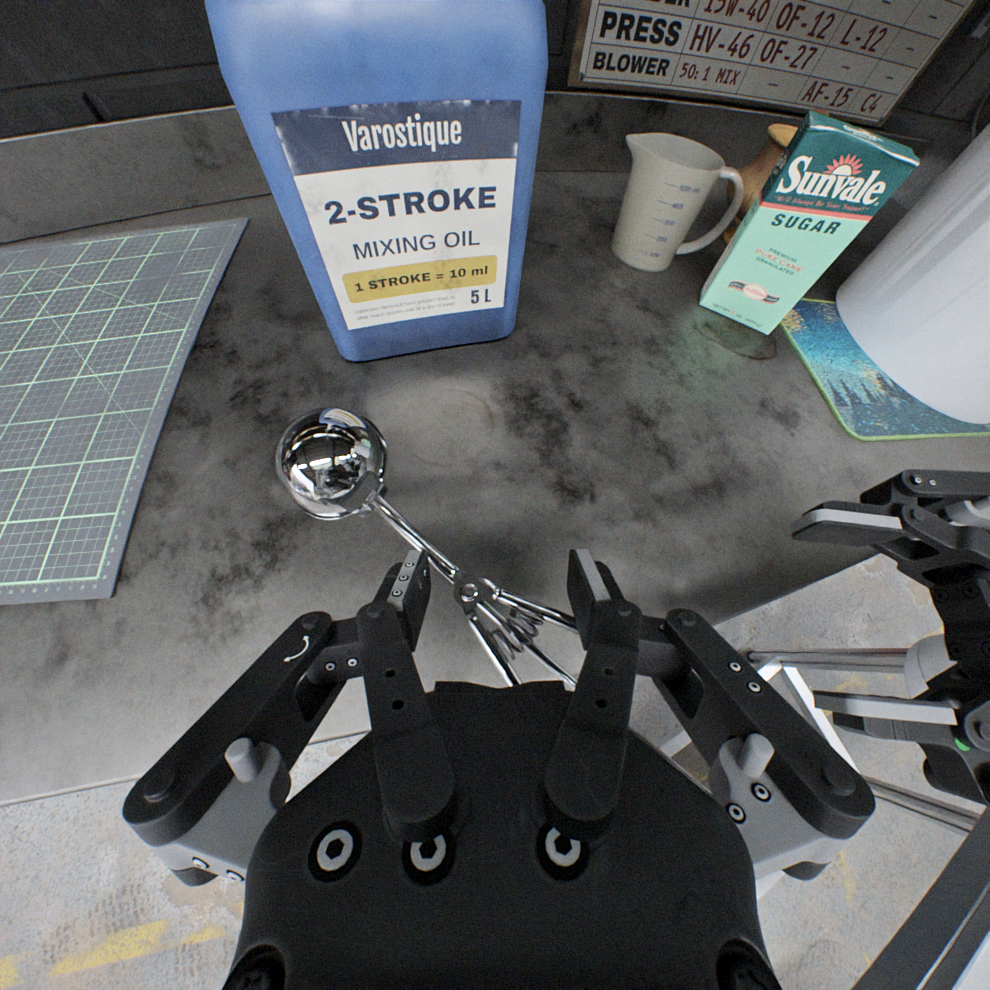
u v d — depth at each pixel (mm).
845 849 816
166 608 207
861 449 303
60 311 309
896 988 223
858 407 323
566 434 282
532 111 160
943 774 95
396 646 82
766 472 282
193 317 312
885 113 482
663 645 94
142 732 176
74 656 189
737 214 390
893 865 799
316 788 55
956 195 259
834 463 293
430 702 73
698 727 81
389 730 60
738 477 278
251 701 69
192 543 226
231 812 54
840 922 744
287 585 220
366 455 151
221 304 325
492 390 295
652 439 286
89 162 328
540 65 144
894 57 411
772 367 338
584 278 370
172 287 330
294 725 78
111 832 732
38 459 239
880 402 330
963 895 251
